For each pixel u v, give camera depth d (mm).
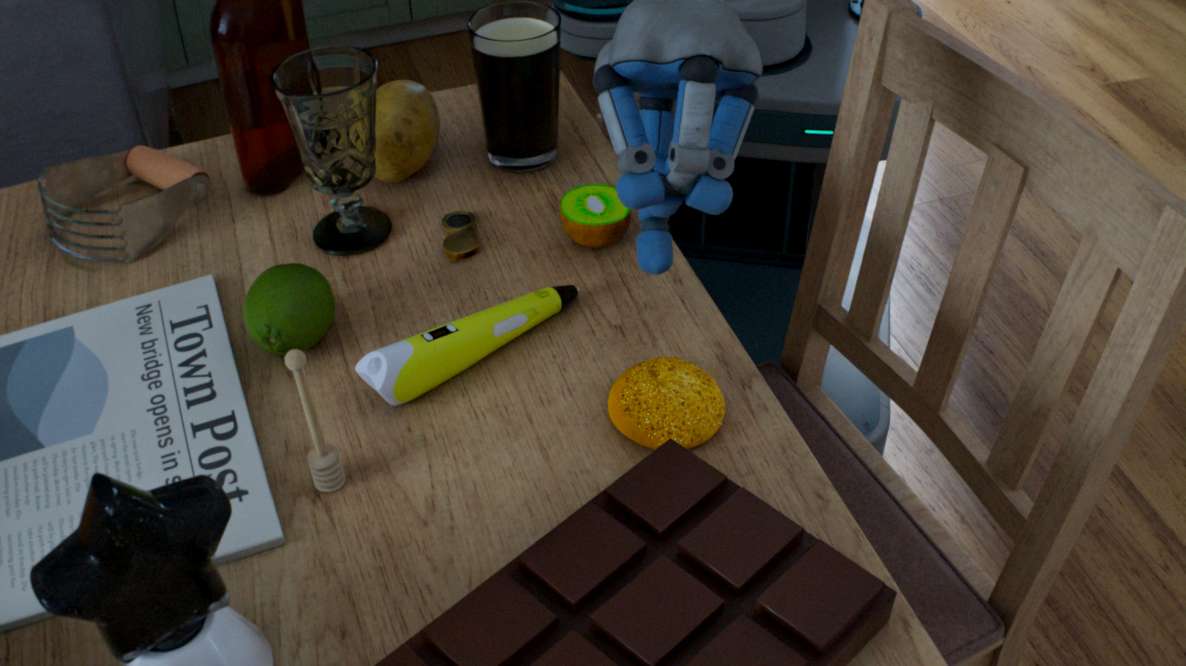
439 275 876
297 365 646
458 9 2680
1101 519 1672
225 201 948
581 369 801
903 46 981
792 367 1244
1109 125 2522
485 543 688
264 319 766
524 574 638
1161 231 773
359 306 848
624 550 640
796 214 1642
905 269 2108
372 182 968
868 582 625
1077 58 2762
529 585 632
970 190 2306
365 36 2703
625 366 804
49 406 753
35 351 795
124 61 1476
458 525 698
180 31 2468
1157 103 2611
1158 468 1748
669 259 786
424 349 758
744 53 727
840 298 1190
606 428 760
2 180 1500
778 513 661
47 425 740
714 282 1665
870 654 633
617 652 601
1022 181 909
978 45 2788
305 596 655
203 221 927
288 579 664
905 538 1074
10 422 741
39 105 1453
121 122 1518
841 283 1176
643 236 788
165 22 2421
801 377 1241
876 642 639
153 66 1752
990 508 1019
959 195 2292
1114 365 841
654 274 794
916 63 975
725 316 1610
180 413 751
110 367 783
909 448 1778
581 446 748
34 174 1515
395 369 742
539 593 628
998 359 1931
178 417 748
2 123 1447
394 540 688
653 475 681
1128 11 2993
